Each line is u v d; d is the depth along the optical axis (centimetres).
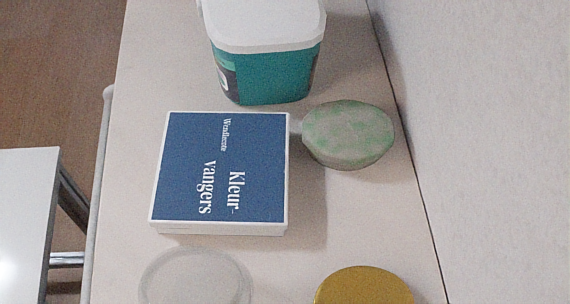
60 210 173.4
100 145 98.5
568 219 26.7
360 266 45.0
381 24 61.9
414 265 47.1
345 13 66.3
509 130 32.8
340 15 66.1
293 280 46.4
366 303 43.2
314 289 45.9
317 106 53.2
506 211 33.8
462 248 41.8
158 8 67.1
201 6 52.1
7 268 80.5
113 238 48.7
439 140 45.7
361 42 63.3
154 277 46.6
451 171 43.3
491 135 35.4
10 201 87.4
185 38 63.8
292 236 48.8
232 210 46.5
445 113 43.8
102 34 221.6
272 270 46.9
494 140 35.0
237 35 48.0
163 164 49.3
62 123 194.3
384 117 52.2
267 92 55.2
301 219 49.8
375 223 49.5
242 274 46.7
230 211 46.5
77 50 216.2
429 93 47.3
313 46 49.8
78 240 167.2
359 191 51.5
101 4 233.1
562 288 27.4
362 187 51.8
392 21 57.1
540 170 29.3
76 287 158.1
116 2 233.7
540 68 28.5
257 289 45.9
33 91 203.5
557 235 27.8
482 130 36.8
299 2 50.7
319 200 51.0
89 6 232.4
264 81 53.4
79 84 205.3
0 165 91.6
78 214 112.3
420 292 45.6
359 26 64.9
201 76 60.2
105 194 51.4
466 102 39.2
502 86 33.2
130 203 50.8
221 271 46.9
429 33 45.9
